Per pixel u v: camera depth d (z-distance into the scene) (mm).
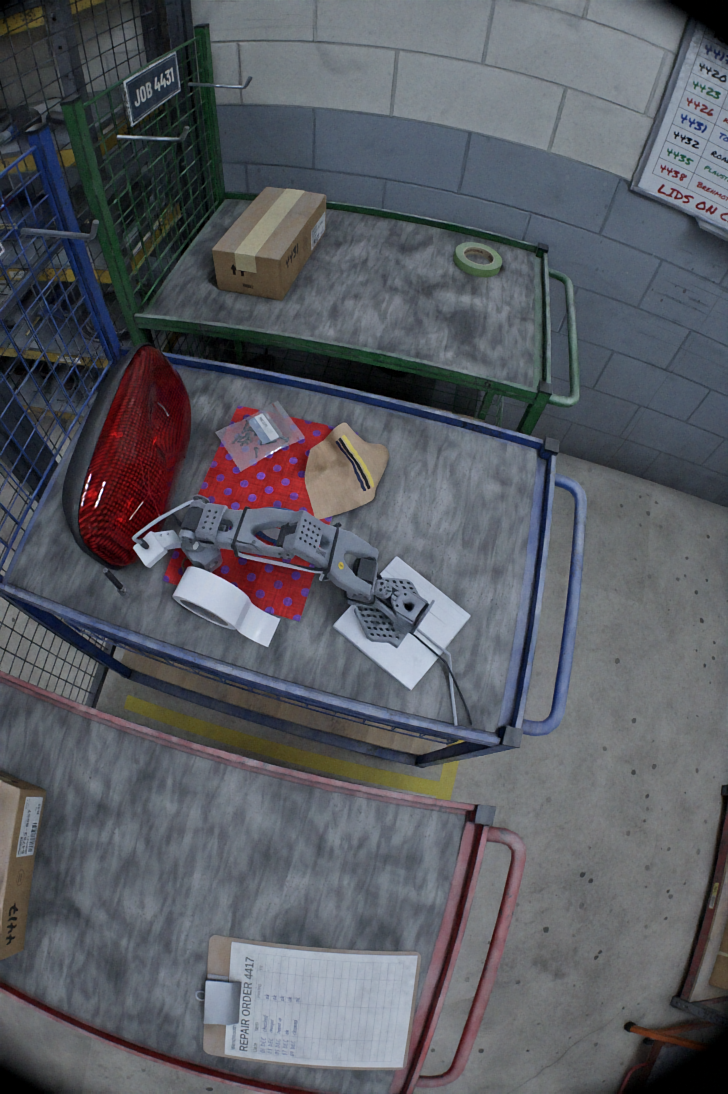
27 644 1741
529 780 1614
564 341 1635
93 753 750
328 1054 555
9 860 590
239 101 1127
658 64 734
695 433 1776
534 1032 1209
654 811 1550
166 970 610
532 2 712
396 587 810
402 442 999
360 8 830
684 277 1245
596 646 1809
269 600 865
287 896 676
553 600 1879
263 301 1151
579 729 1684
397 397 2131
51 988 568
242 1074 533
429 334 1121
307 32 912
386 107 1082
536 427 2055
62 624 1115
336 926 658
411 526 929
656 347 1513
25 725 759
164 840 702
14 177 1406
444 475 973
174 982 602
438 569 898
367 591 732
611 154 1011
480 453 996
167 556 892
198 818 721
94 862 677
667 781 1594
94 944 616
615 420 1877
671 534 2009
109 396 790
